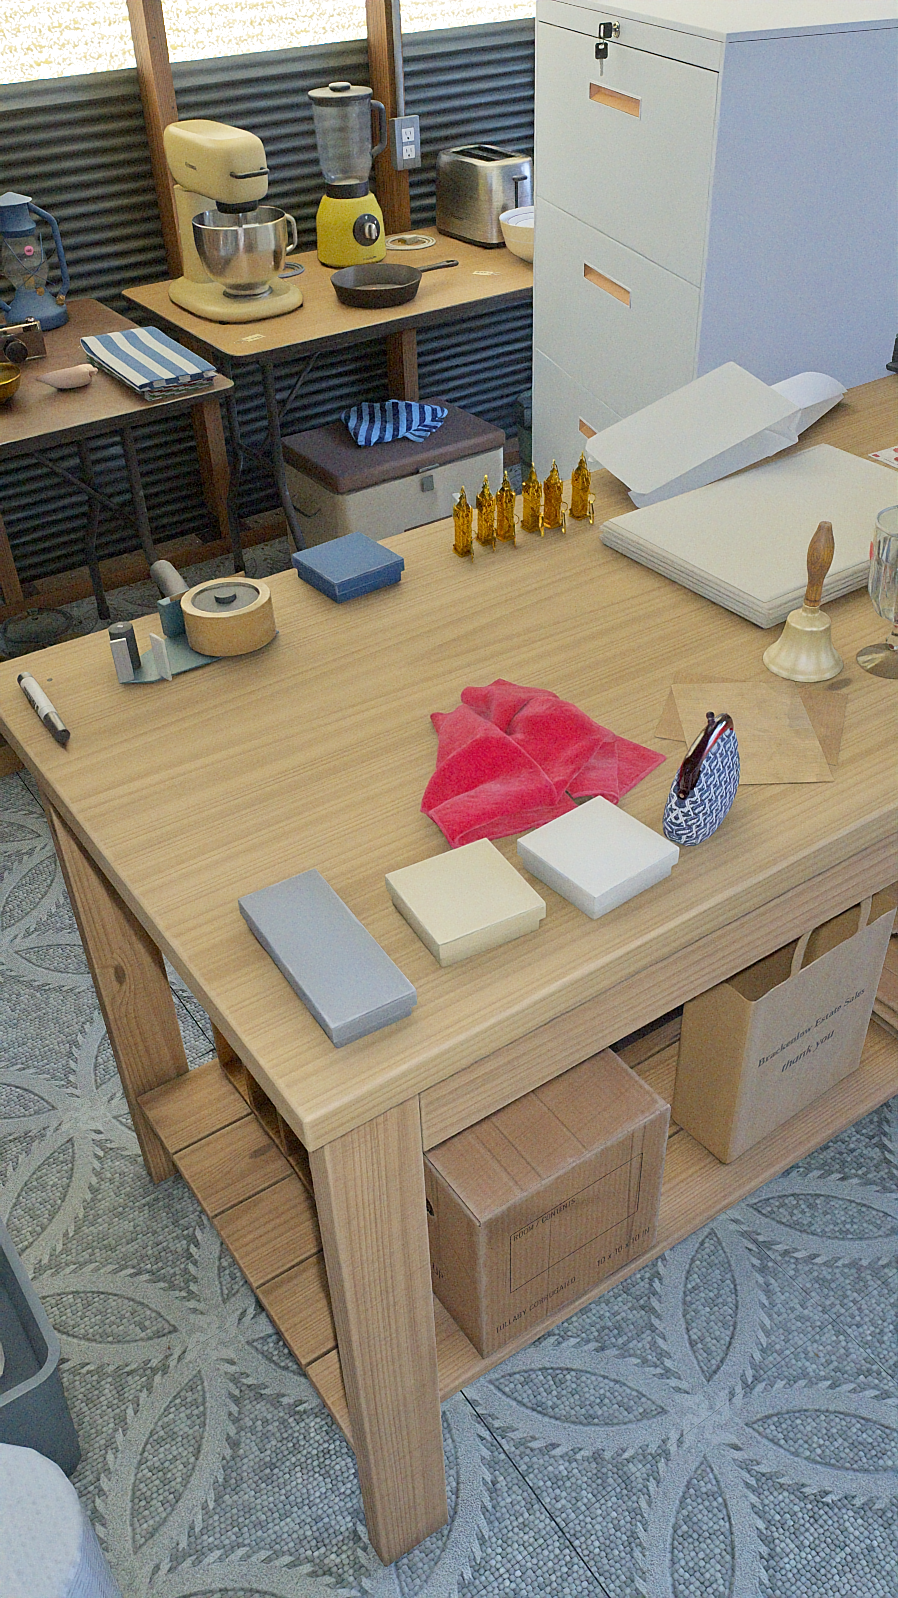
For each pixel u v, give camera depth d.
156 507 3.465
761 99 1.892
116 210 3.027
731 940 1.205
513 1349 1.473
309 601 1.517
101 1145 1.962
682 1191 1.626
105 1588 1.288
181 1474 1.565
